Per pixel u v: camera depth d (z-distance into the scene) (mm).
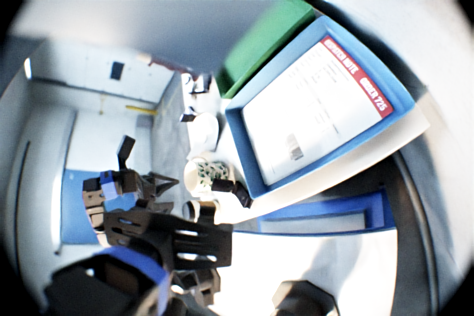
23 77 1511
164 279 82
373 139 221
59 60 2100
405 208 656
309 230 826
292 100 337
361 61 234
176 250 138
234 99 425
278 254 390
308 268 321
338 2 263
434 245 384
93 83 3048
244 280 458
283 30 374
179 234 139
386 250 208
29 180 1774
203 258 627
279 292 350
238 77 485
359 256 245
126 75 3343
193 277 547
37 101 2411
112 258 76
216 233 140
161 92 4258
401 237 629
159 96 4355
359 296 212
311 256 324
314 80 302
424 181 399
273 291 373
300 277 329
